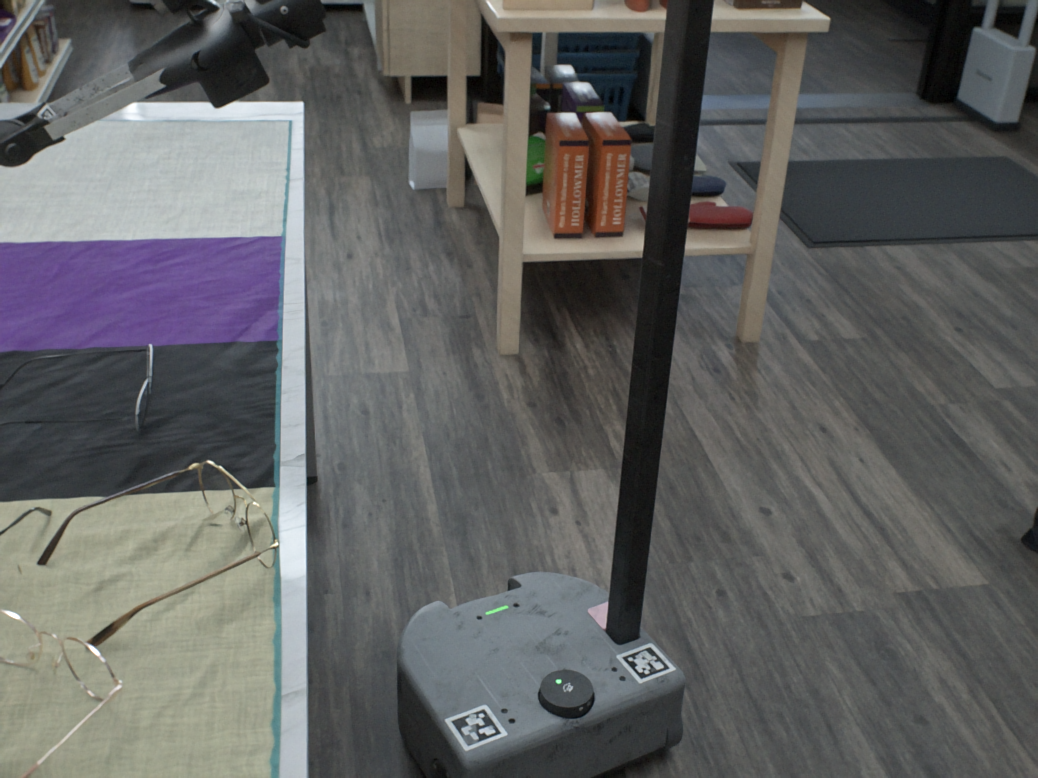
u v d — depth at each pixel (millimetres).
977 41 4445
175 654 849
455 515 2208
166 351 1221
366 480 2290
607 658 1670
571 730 1572
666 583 2069
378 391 2576
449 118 3358
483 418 2503
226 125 1831
